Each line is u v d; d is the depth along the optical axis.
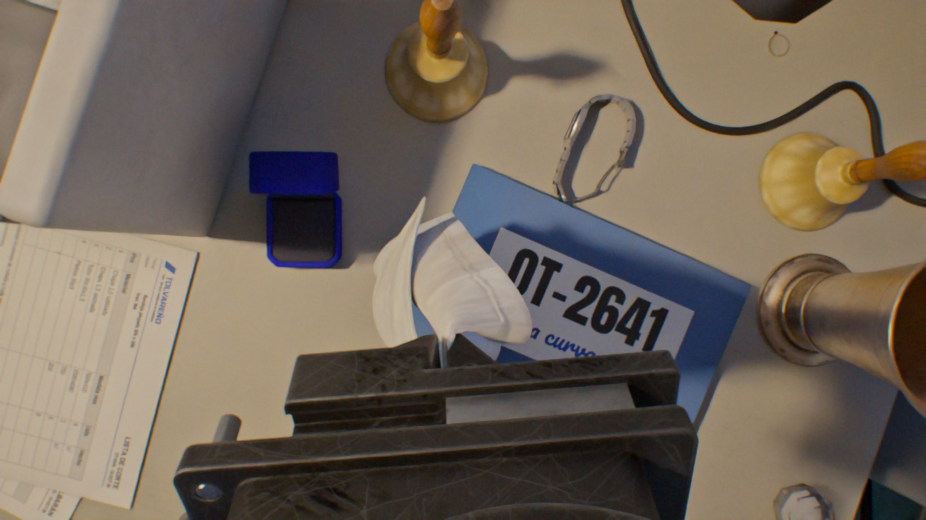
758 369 0.553
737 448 0.552
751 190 0.551
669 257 0.532
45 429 0.514
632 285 0.530
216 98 0.436
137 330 0.517
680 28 0.545
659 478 0.138
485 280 0.234
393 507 0.125
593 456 0.132
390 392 0.146
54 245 0.513
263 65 0.507
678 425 0.132
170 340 0.519
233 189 0.524
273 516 0.125
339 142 0.529
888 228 0.559
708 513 0.552
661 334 0.532
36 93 0.289
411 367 0.152
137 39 0.314
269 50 0.509
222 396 0.525
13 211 0.289
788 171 0.530
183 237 0.522
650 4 0.544
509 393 0.146
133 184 0.359
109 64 0.298
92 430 0.516
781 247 0.553
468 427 0.135
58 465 0.515
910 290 0.474
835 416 0.558
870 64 0.556
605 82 0.542
